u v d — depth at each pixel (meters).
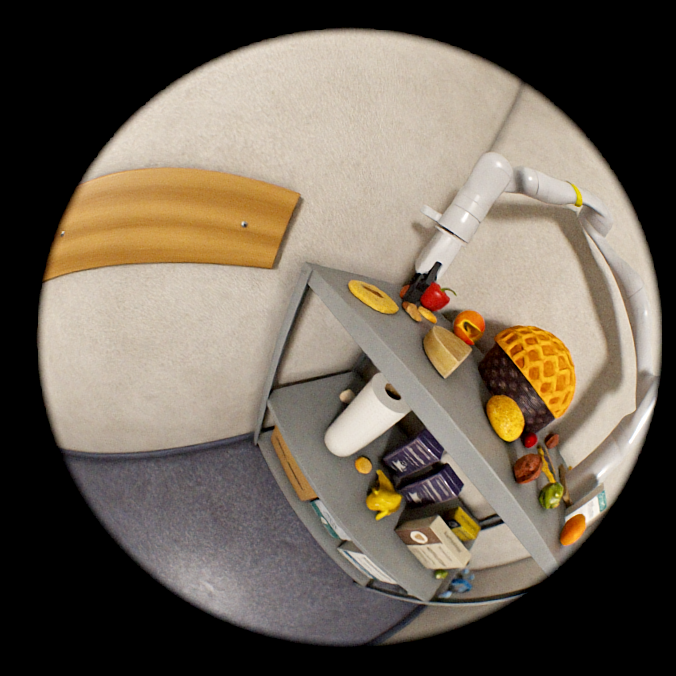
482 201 0.225
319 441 0.481
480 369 0.311
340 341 0.635
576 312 0.246
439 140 0.247
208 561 0.189
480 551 0.317
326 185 0.256
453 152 0.285
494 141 0.268
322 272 0.311
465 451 0.147
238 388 0.495
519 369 0.216
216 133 0.099
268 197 0.210
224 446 0.664
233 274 0.282
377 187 0.303
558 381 0.165
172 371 0.310
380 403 0.341
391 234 0.419
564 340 0.281
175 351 0.290
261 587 0.189
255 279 0.316
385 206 0.348
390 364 0.211
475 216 0.249
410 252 0.507
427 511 0.395
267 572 0.274
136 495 0.204
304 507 0.550
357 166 0.250
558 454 0.221
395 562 0.235
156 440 0.384
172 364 0.301
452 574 0.181
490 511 0.369
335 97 0.122
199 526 0.310
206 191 0.150
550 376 0.173
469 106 0.150
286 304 0.402
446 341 0.240
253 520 0.464
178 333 0.274
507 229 0.363
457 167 0.331
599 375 0.181
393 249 0.462
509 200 0.330
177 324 0.263
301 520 0.513
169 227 0.147
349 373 0.765
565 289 0.266
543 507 0.082
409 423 0.650
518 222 0.332
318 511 0.525
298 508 0.537
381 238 0.413
